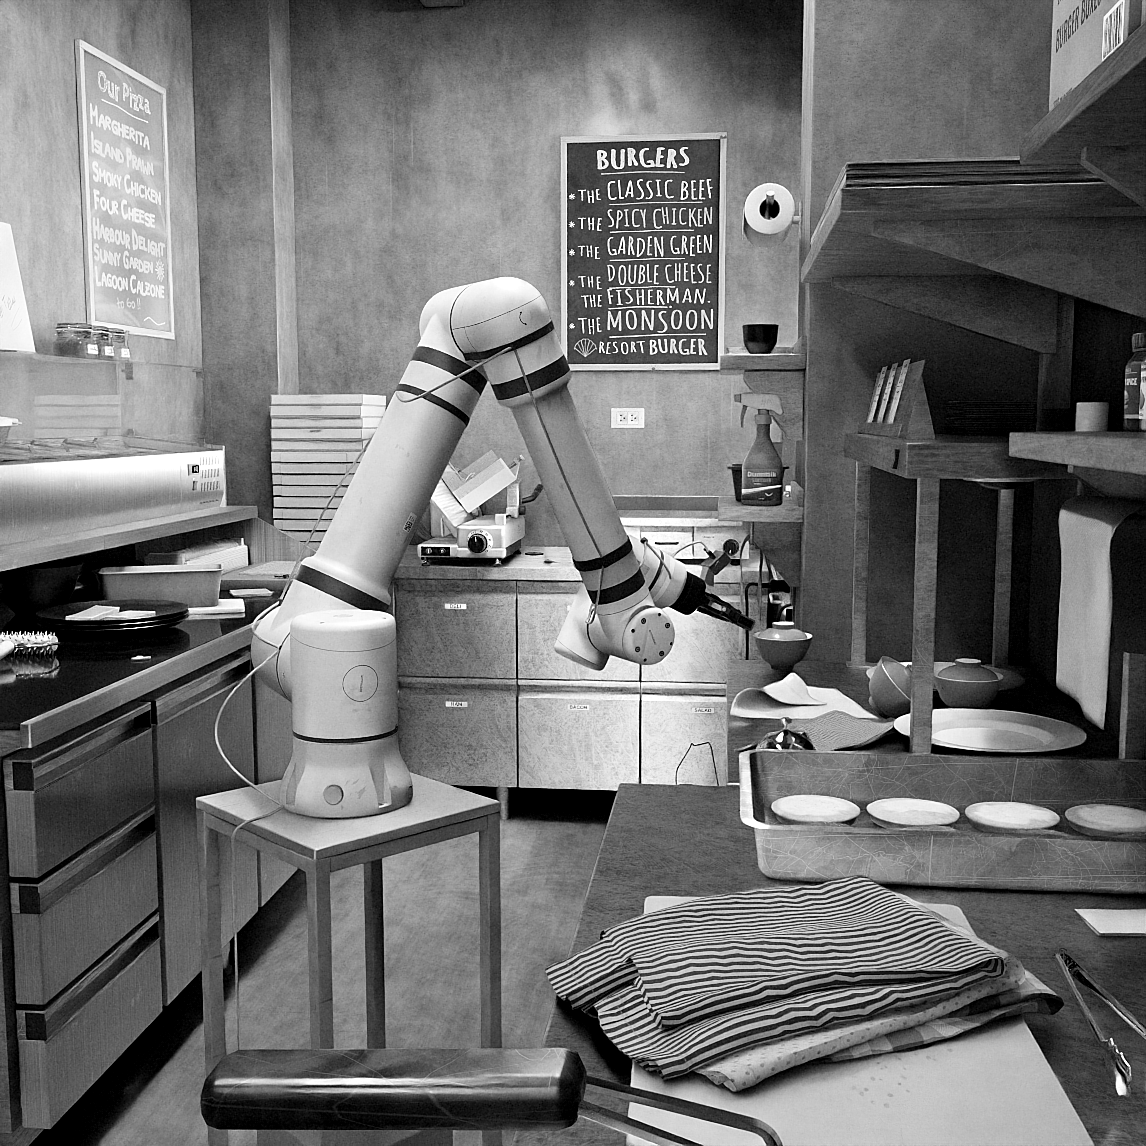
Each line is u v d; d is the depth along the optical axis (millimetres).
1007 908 1294
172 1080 2688
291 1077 458
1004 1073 939
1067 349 2294
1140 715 1684
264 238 4684
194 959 2771
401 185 4823
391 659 1974
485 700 4304
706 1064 935
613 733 4266
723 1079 914
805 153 2729
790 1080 929
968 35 2468
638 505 4655
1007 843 1324
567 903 3662
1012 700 2240
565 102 4718
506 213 4789
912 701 1724
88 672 2498
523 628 4261
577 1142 878
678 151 4679
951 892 1337
